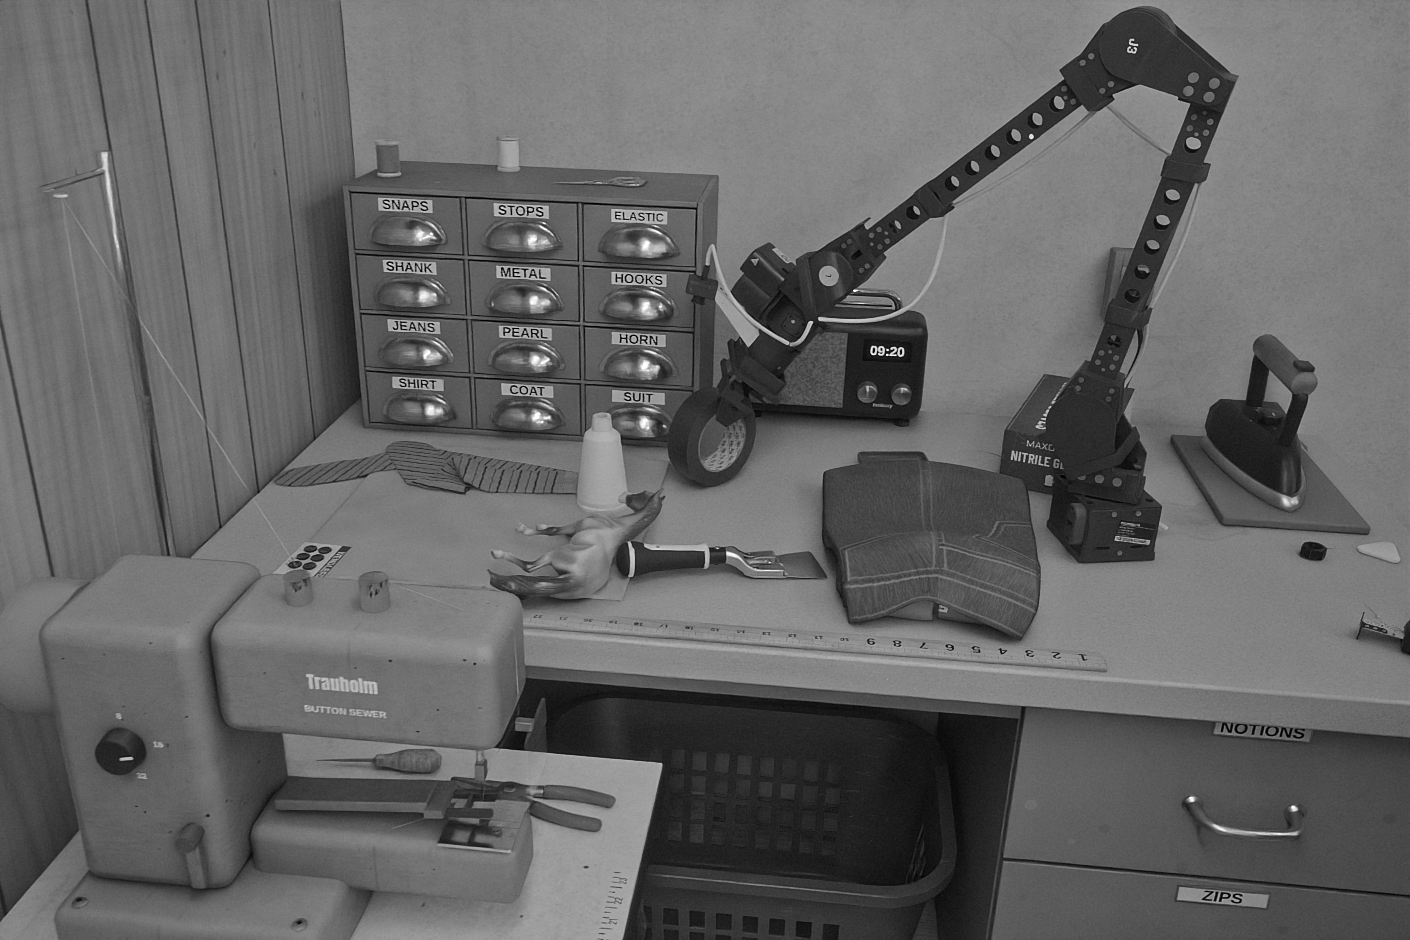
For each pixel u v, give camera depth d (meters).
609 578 1.325
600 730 1.893
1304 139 1.647
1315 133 1.643
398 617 0.936
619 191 1.588
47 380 1.121
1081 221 1.720
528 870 1.038
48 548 1.140
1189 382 1.791
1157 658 1.214
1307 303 1.730
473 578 1.317
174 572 0.991
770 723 1.871
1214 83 1.190
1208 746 1.235
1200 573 1.379
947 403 1.843
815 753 1.876
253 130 1.482
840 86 1.684
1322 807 1.248
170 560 1.009
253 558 1.355
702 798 1.915
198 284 1.378
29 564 1.113
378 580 0.936
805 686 1.218
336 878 1.019
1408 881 1.272
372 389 1.689
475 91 1.740
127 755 0.929
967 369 1.819
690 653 1.217
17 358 1.078
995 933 1.355
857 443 1.705
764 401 1.530
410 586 0.980
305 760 1.259
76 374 1.164
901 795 1.848
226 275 1.440
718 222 1.775
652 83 1.709
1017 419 1.591
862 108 1.692
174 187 1.314
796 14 1.655
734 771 1.897
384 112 1.765
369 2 1.708
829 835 1.908
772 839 1.920
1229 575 1.377
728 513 1.490
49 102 1.098
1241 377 1.780
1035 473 1.560
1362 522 1.484
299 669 0.919
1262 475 1.543
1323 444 1.746
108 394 1.218
